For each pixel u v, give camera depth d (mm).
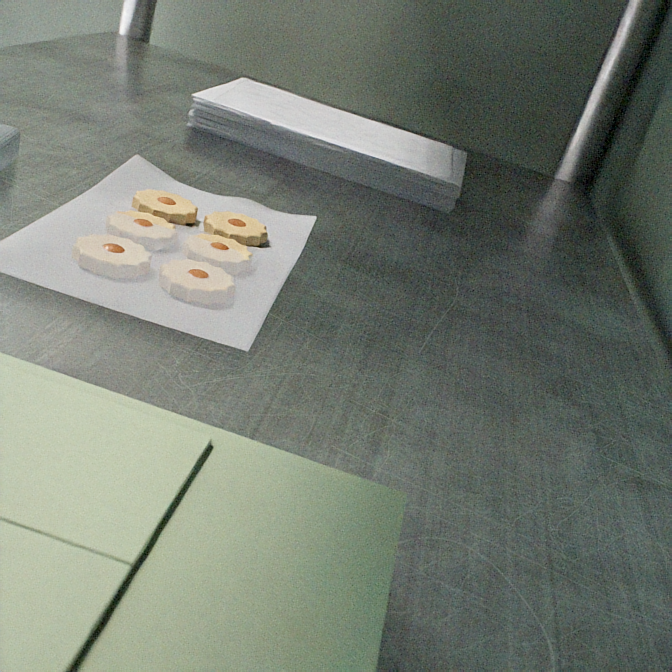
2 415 236
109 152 574
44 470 221
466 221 679
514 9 1001
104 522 210
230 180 596
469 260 590
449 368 424
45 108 623
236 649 190
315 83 1075
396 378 398
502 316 511
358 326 438
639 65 1048
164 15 1073
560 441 389
